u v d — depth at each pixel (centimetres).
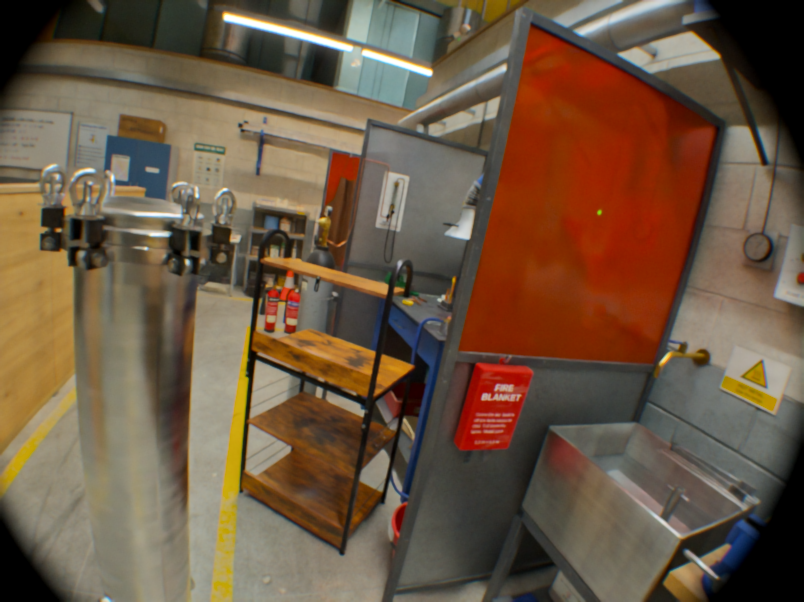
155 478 79.4
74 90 436.5
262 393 272.2
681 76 132.3
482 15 794.3
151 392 74.3
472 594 143.7
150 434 76.3
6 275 152.2
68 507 139.8
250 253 546.9
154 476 79.2
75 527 131.8
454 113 279.3
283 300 522.5
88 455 74.4
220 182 522.4
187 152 500.4
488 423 110.7
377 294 128.9
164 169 459.6
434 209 262.5
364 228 252.1
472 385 108.0
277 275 579.2
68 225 62.4
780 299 91.8
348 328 267.5
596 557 89.9
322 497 178.0
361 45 430.2
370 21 738.7
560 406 124.8
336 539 153.2
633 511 82.9
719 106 117.7
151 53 453.6
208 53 637.6
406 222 259.2
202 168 510.9
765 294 102.2
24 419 176.5
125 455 74.4
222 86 490.5
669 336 131.2
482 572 137.8
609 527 88.2
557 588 127.3
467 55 313.6
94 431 72.4
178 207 74.7
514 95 91.2
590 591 89.3
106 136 464.2
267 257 540.2
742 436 103.5
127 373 70.6
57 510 136.2
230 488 176.9
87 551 123.6
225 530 152.3
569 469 103.7
